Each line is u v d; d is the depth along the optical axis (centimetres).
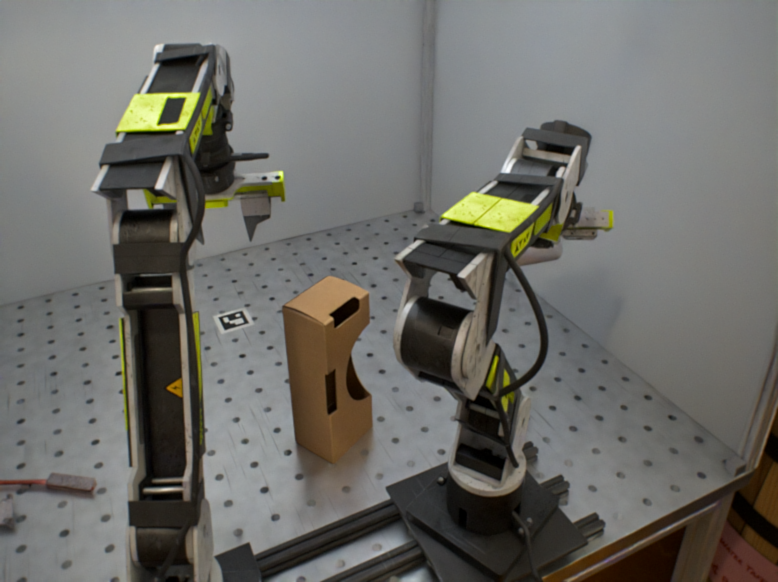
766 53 78.6
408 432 99.8
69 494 90.6
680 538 178.0
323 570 80.2
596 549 82.2
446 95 147.4
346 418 93.9
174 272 60.1
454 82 143.2
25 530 85.7
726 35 82.8
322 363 86.7
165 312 65.1
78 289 135.8
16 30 113.2
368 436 99.2
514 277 137.6
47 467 94.8
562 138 73.9
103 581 79.4
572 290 121.5
